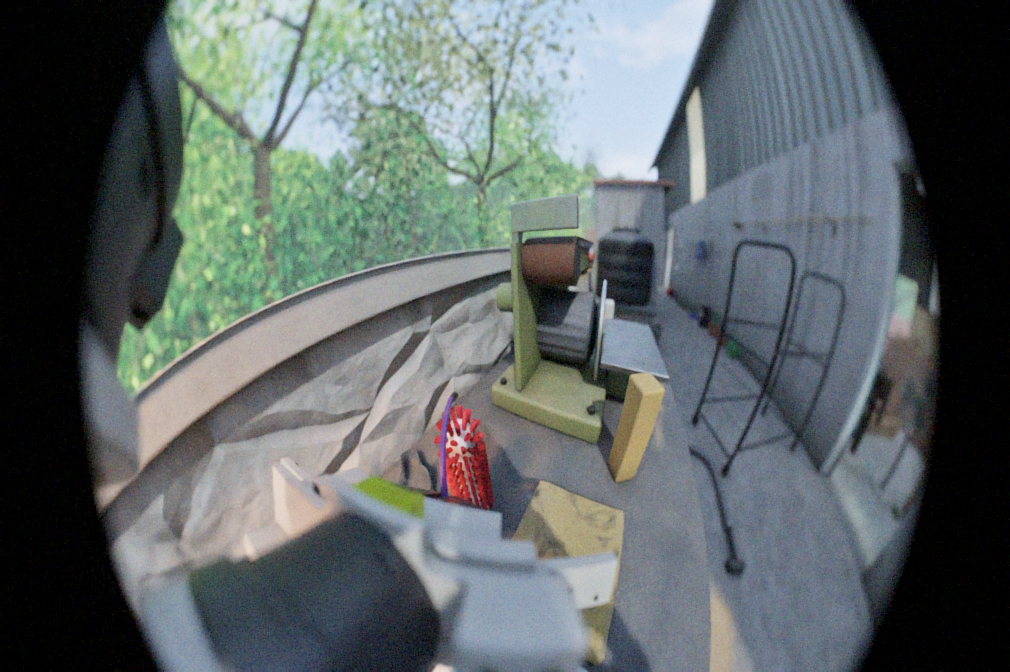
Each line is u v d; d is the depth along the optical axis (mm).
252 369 94
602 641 92
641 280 1898
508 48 1453
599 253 2262
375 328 264
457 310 433
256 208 774
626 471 237
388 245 1293
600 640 94
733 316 1843
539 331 434
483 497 199
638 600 114
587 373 432
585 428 316
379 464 281
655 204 2583
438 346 395
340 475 65
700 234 2969
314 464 174
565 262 283
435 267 337
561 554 179
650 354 320
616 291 2078
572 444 328
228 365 65
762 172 761
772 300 948
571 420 328
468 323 474
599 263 2266
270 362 116
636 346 353
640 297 1965
